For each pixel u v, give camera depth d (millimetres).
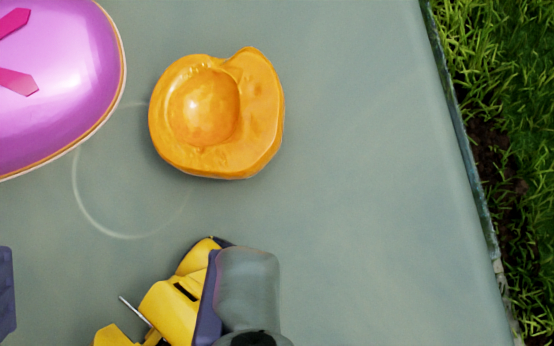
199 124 335
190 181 347
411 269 325
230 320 104
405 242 328
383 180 335
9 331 135
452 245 325
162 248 342
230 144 318
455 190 331
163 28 364
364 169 337
